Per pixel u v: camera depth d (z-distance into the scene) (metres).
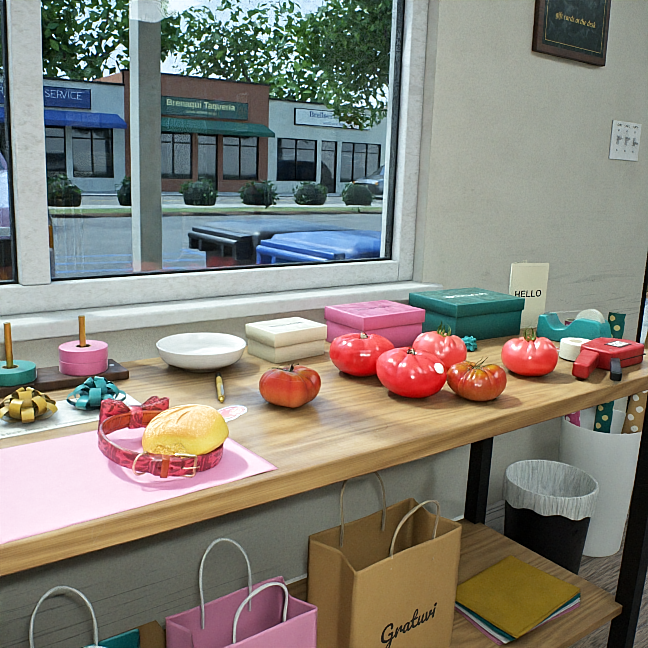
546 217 1.931
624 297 2.258
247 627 1.050
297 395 0.950
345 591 1.044
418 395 1.010
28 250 1.173
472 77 1.659
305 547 1.641
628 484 1.967
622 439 1.911
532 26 1.749
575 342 1.285
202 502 0.706
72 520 0.643
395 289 1.586
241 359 1.215
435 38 1.576
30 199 1.159
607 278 2.175
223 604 1.013
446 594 1.153
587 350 1.236
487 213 1.784
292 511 1.595
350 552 1.162
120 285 1.283
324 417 0.943
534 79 1.791
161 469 0.720
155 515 0.677
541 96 1.821
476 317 1.400
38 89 1.131
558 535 1.760
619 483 1.950
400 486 1.795
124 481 0.728
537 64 1.787
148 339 1.302
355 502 1.710
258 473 0.759
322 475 0.796
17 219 1.162
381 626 1.058
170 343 1.189
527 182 1.854
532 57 1.771
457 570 1.160
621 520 1.999
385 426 0.917
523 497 1.774
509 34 1.705
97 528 0.643
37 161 1.153
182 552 1.440
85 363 1.039
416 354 1.050
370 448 0.842
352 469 0.822
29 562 0.610
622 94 2.035
